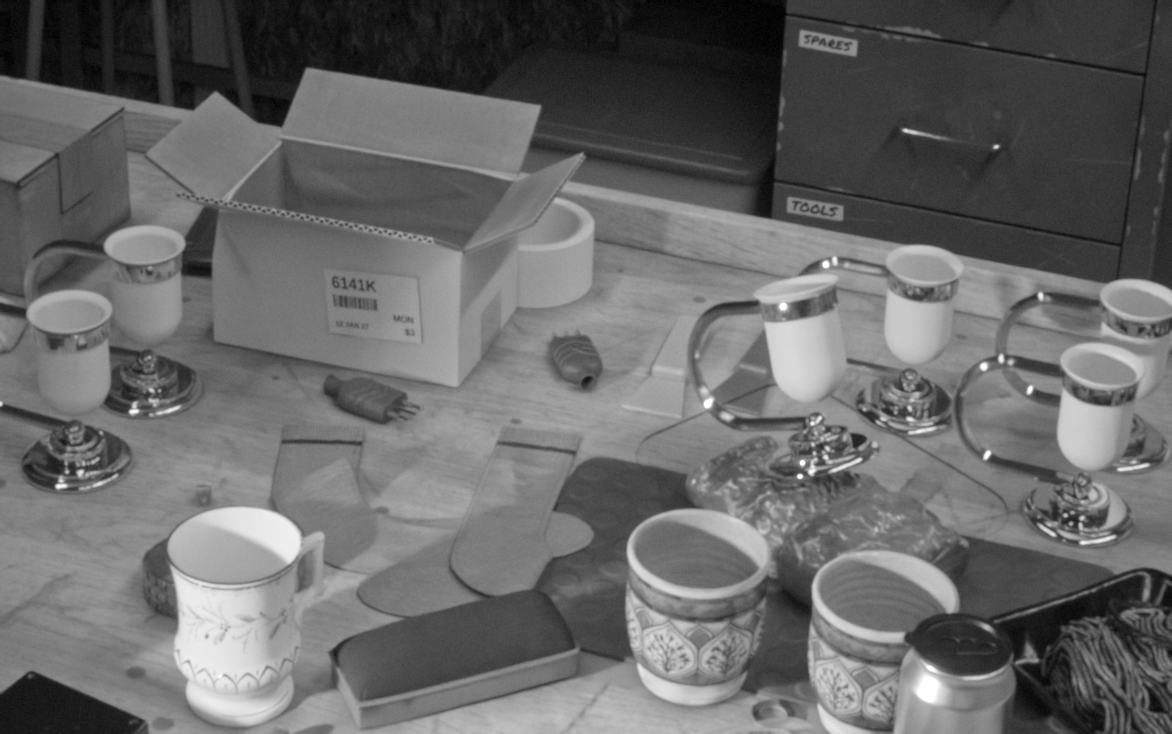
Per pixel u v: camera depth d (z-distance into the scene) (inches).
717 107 132.95
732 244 79.62
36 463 67.29
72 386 65.84
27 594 62.52
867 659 56.51
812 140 121.46
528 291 76.75
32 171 75.29
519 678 59.37
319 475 66.41
